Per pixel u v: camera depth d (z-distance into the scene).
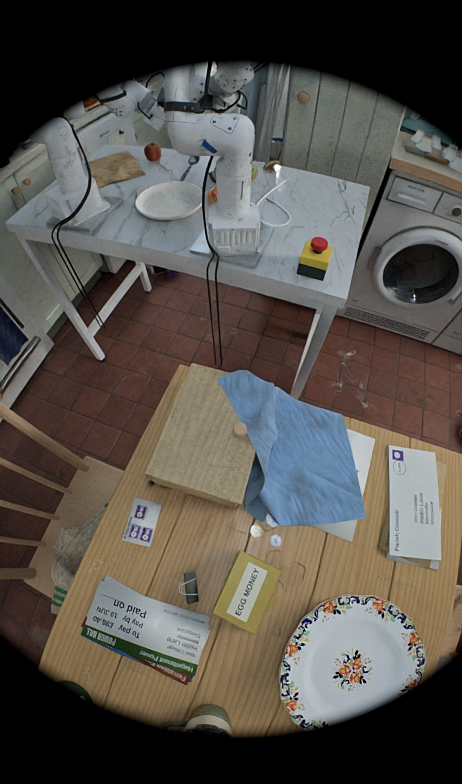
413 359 1.622
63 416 1.429
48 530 0.784
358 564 0.513
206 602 0.483
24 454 1.335
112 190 0.890
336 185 0.921
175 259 0.753
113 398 1.479
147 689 0.415
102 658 0.434
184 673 0.429
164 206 0.825
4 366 1.278
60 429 1.397
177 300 1.786
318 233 0.788
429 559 0.511
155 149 0.942
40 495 1.252
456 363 1.618
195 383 0.582
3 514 1.205
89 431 1.398
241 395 0.570
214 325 1.702
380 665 0.428
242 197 0.623
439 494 0.567
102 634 0.450
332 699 0.405
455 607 0.702
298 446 0.610
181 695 0.413
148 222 0.801
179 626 0.462
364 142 0.941
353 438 0.622
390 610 0.459
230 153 0.536
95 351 1.480
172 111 0.473
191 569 0.507
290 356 1.613
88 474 0.861
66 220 0.754
